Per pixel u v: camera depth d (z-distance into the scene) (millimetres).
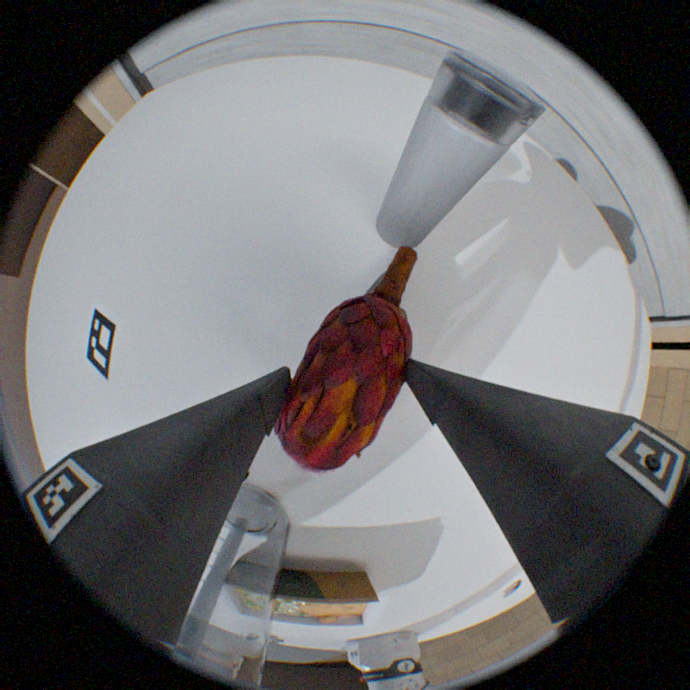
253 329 140
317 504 142
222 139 136
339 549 143
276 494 139
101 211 120
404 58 168
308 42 141
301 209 142
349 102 146
